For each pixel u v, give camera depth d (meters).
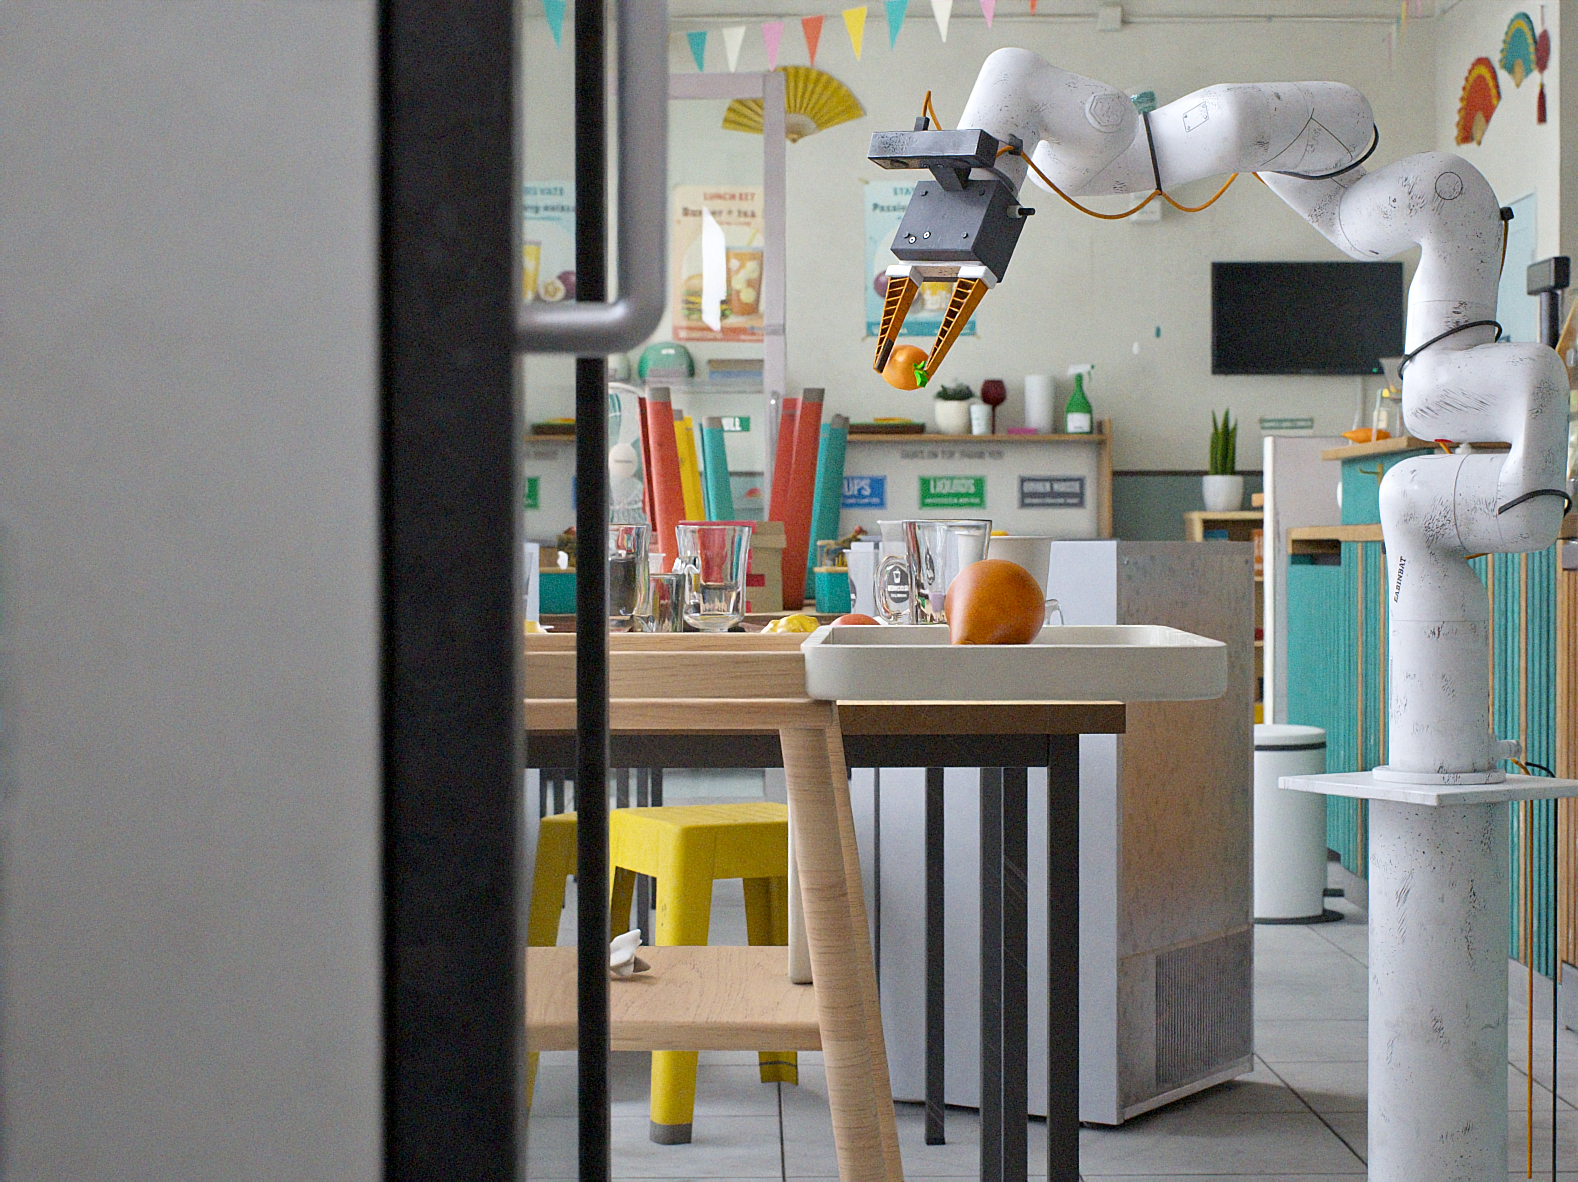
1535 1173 3.676
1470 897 2.579
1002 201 2.458
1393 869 2.603
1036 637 2.137
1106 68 10.376
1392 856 2.604
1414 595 2.604
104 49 0.902
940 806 3.856
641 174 0.922
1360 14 10.386
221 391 0.904
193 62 0.902
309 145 0.903
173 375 0.904
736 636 2.115
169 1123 0.908
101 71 0.902
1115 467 10.400
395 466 0.908
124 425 0.904
